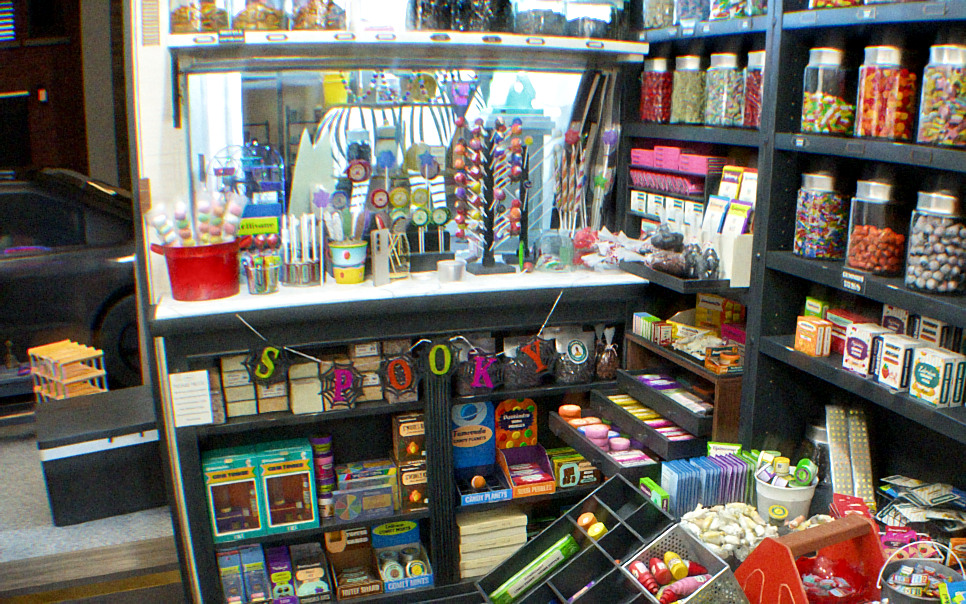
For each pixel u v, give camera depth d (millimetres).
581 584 2070
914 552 2053
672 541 1982
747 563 1946
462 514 3142
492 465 3213
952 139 1770
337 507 2823
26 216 4847
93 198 5175
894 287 1953
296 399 2641
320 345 2587
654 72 2796
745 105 2368
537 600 2033
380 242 2572
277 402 2671
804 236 2241
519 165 2796
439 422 2850
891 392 2019
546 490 3142
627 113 2937
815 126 2125
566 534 2179
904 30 2057
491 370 2845
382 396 2818
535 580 2158
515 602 2150
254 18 2218
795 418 2603
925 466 2406
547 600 2045
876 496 2523
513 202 2841
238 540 2703
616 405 2833
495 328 2812
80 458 3458
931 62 1754
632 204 3022
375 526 3085
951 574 1901
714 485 2301
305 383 2639
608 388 3100
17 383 4215
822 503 2457
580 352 3026
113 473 3563
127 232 5149
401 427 2831
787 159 2279
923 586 1828
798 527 2167
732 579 1819
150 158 2364
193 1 2248
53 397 4090
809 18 2032
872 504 2400
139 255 2496
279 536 2761
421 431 2868
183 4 2239
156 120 2332
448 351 2763
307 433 2883
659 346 2791
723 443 2463
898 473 2507
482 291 2718
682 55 2939
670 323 2832
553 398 3243
